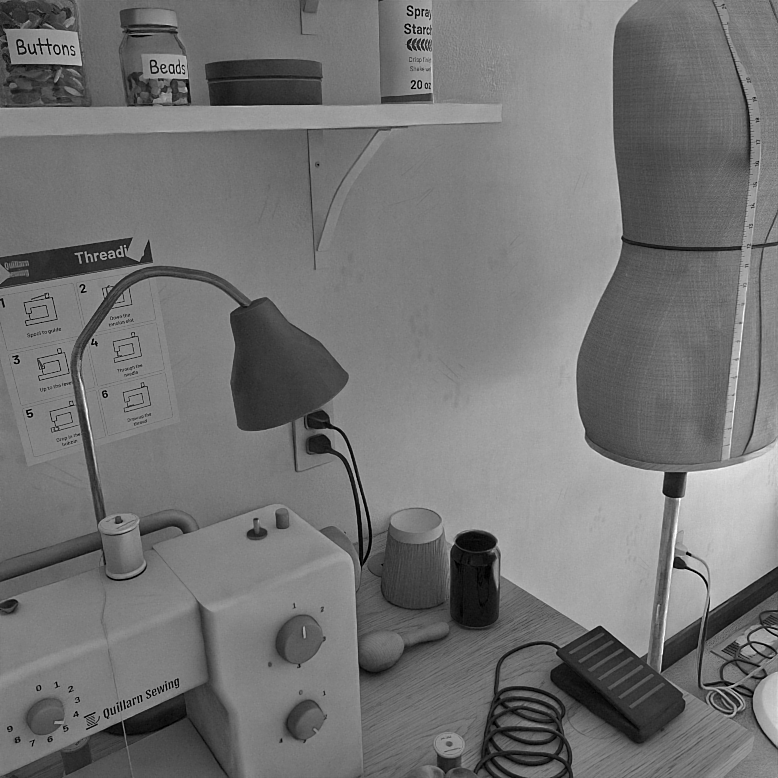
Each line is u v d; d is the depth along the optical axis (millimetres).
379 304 1140
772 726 1768
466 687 891
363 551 1180
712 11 930
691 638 2039
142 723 830
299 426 1104
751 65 924
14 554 910
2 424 864
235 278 989
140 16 681
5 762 524
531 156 1249
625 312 1078
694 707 853
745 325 1046
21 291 839
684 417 1060
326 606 649
